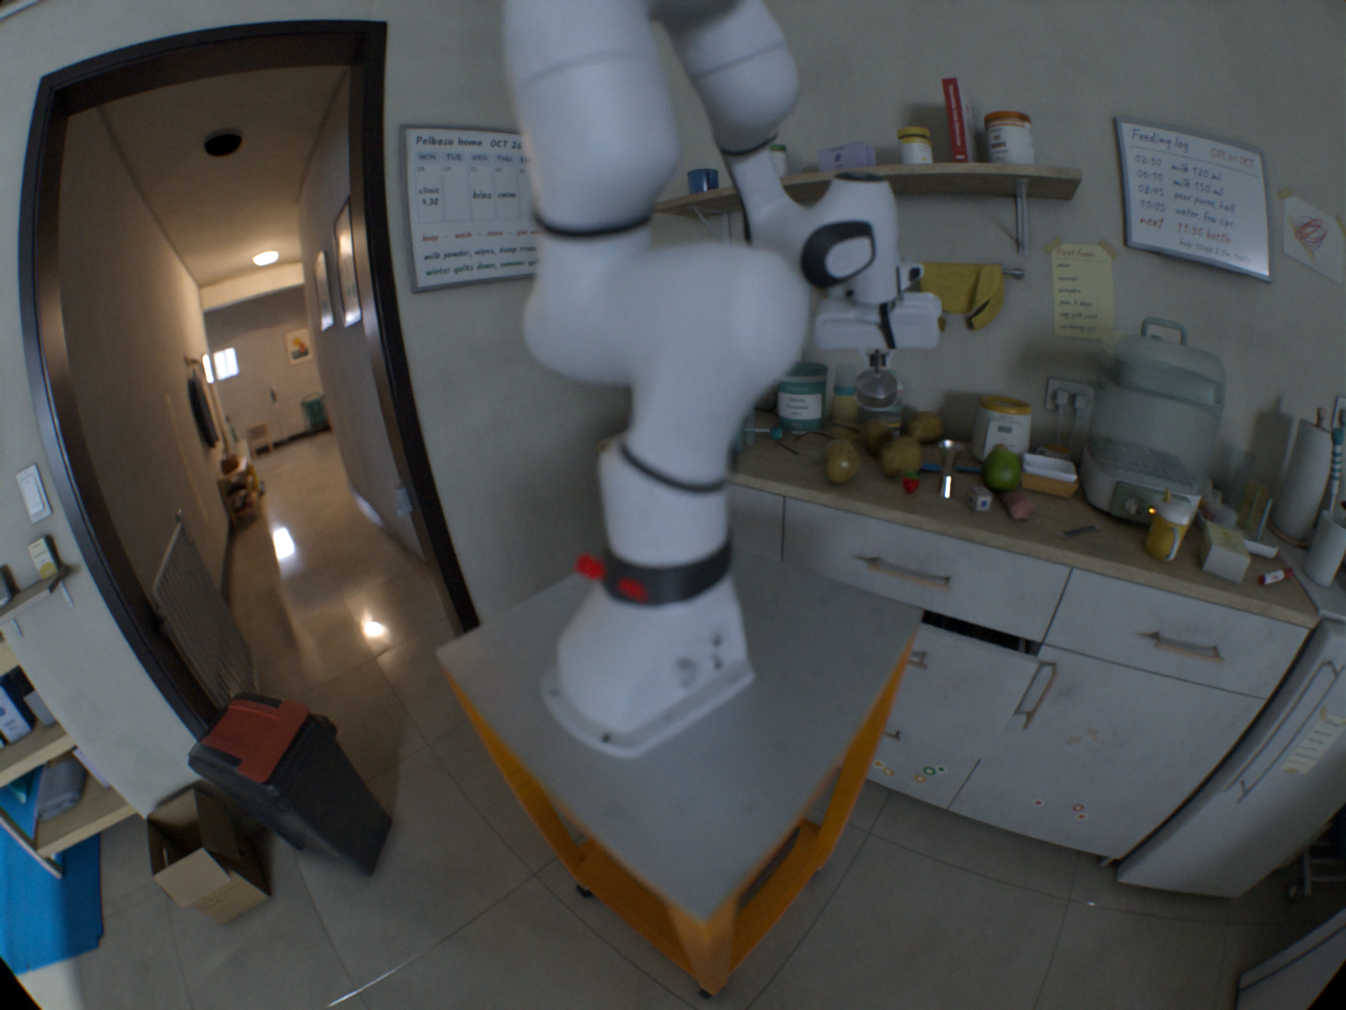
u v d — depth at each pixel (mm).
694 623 386
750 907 604
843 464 785
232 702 709
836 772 1067
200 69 388
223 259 2920
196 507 1855
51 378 321
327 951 493
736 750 346
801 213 500
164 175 1084
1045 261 719
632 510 362
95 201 547
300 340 5656
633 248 333
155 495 1194
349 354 2001
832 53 798
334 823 685
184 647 734
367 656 1580
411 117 844
